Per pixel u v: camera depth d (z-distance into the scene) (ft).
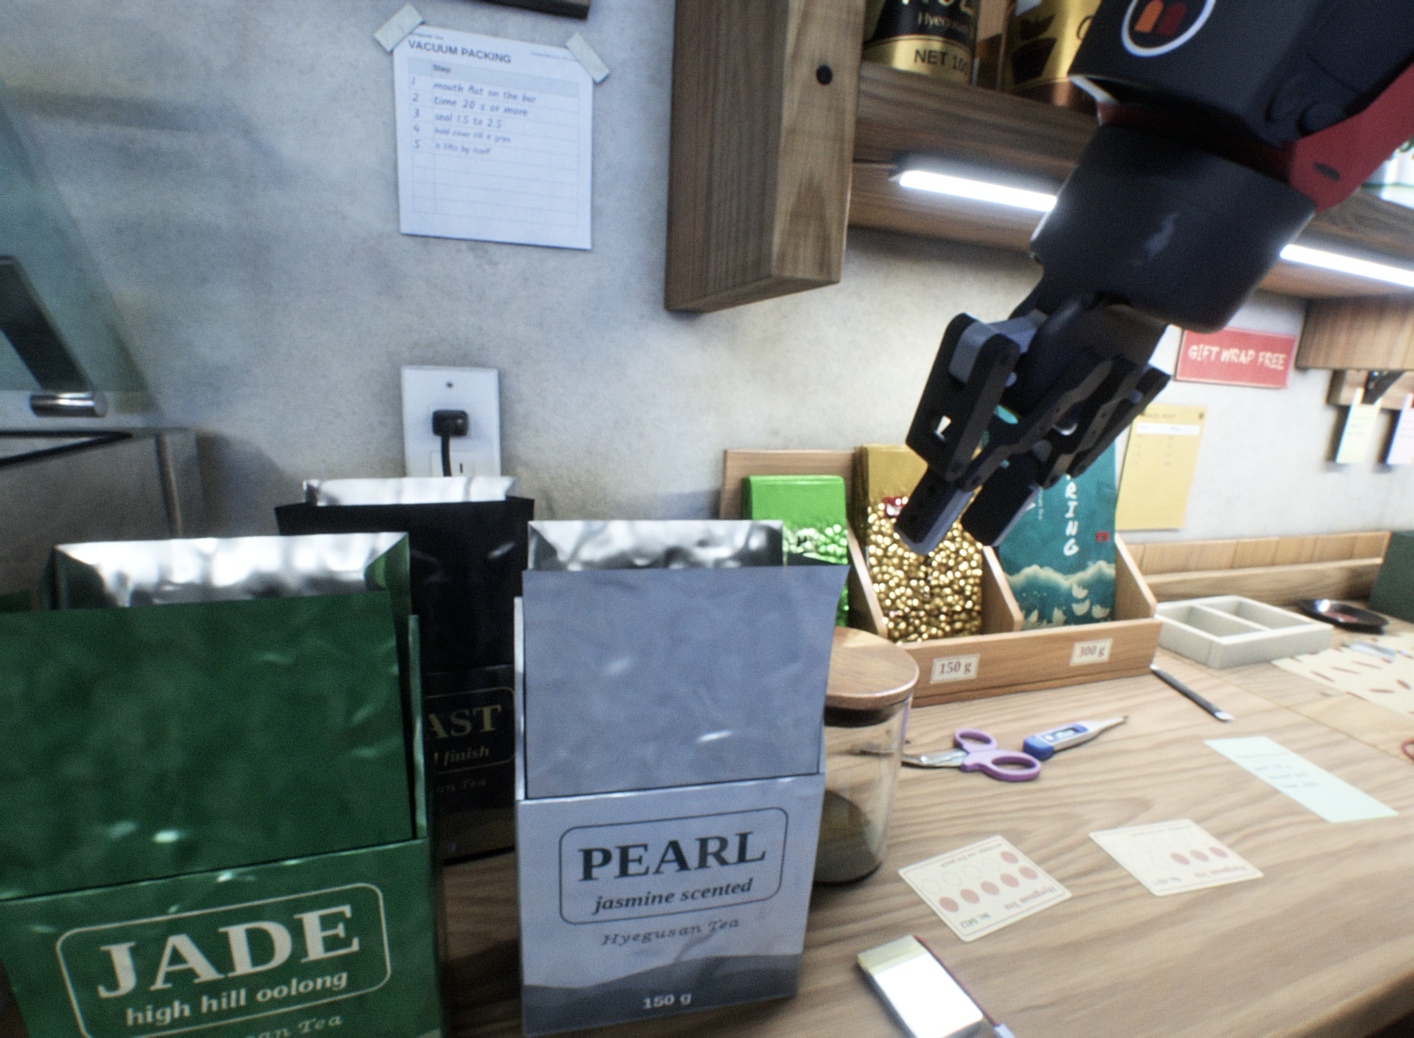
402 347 1.665
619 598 0.723
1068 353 0.734
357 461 1.705
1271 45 0.477
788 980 0.939
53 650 0.539
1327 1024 0.916
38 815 0.572
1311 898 1.154
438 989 0.761
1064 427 0.856
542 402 1.802
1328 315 2.497
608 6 1.592
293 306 1.571
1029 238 1.895
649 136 1.700
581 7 1.526
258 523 1.674
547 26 1.566
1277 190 0.576
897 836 1.311
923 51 1.161
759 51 1.133
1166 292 0.642
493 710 1.137
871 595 1.828
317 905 0.676
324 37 1.445
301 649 0.612
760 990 0.932
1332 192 0.585
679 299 1.664
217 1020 0.670
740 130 1.233
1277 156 0.560
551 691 0.747
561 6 1.525
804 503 1.844
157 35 1.356
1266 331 2.538
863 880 1.190
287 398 1.619
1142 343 0.794
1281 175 0.575
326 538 0.782
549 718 0.754
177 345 1.521
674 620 0.752
